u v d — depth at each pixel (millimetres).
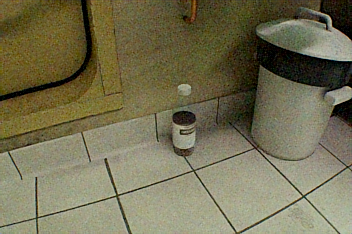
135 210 570
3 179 613
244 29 707
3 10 508
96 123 666
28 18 549
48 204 570
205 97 784
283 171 666
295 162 693
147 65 641
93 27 523
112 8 518
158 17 583
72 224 528
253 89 854
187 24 625
